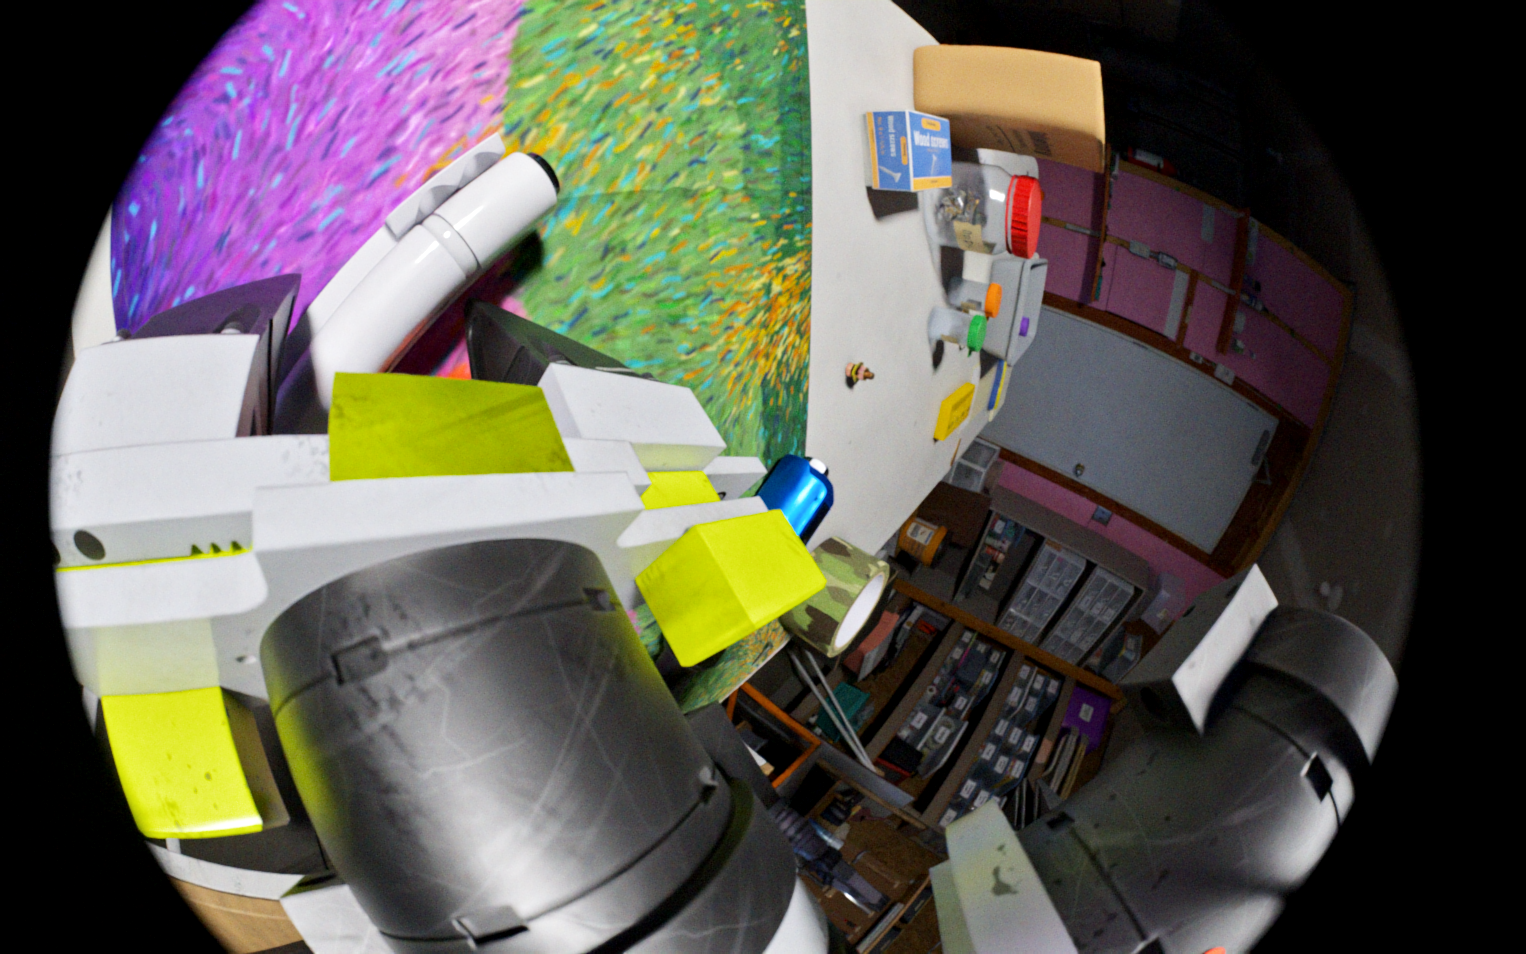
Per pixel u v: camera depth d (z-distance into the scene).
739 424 0.237
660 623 0.076
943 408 0.511
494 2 0.052
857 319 0.282
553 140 0.101
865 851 1.887
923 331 0.379
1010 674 2.384
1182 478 1.507
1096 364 1.719
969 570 2.683
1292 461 0.849
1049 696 2.214
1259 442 1.005
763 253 0.193
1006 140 0.225
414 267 0.071
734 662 0.370
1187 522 1.542
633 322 0.161
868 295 0.280
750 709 2.003
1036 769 1.800
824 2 0.124
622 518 0.052
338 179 0.058
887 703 2.815
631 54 0.096
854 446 0.361
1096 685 2.079
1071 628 2.156
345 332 0.065
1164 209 0.990
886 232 0.263
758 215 0.179
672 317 0.174
